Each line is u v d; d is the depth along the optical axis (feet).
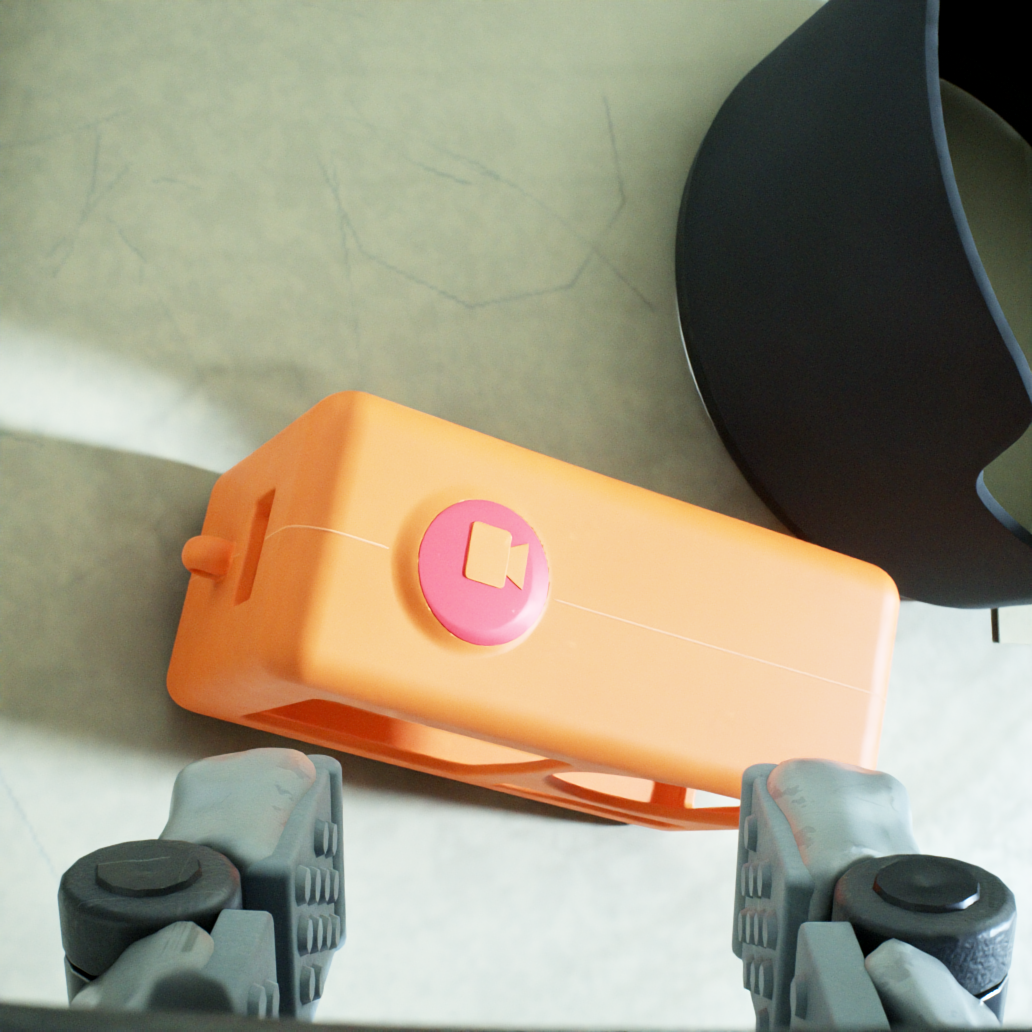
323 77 0.747
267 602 0.544
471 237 0.764
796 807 0.419
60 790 0.644
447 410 0.744
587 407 0.774
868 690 0.620
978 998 0.359
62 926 0.370
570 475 0.588
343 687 0.541
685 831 0.757
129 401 0.684
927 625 0.835
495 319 0.762
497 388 0.756
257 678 0.553
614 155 0.805
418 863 0.701
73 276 0.682
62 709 0.650
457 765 0.685
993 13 0.846
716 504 0.794
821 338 0.688
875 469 0.704
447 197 0.762
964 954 0.353
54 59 0.694
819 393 0.705
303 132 0.738
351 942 0.683
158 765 0.663
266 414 0.708
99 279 0.687
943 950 0.352
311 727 0.663
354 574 0.544
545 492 0.581
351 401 0.558
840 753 0.610
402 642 0.547
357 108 0.751
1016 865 0.834
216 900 0.367
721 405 0.776
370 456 0.554
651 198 0.809
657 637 0.588
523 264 0.773
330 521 0.545
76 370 0.676
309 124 0.740
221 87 0.725
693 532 0.603
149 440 0.684
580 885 0.730
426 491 0.560
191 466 0.690
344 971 0.679
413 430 0.563
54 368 0.673
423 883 0.700
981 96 0.907
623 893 0.738
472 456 0.571
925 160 0.602
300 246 0.728
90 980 0.364
